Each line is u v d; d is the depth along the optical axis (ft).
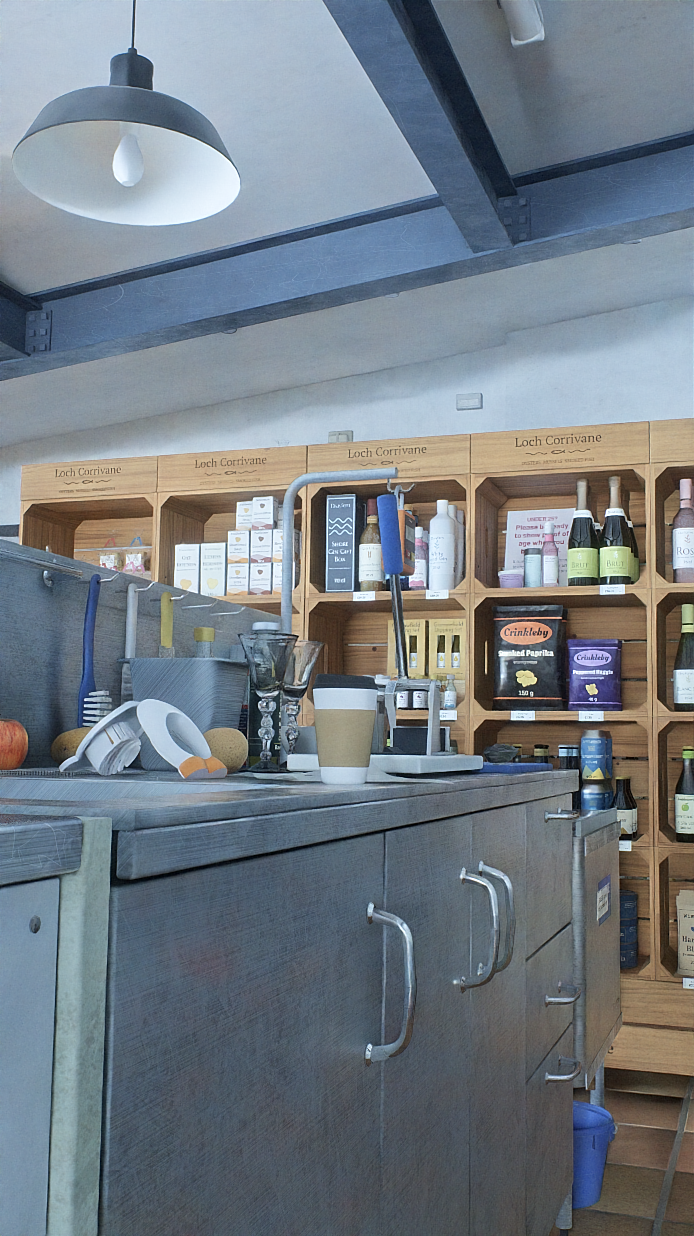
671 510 12.016
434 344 18.491
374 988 3.742
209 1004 2.652
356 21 9.247
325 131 12.256
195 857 2.514
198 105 11.598
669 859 11.680
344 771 3.894
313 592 12.047
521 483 11.836
